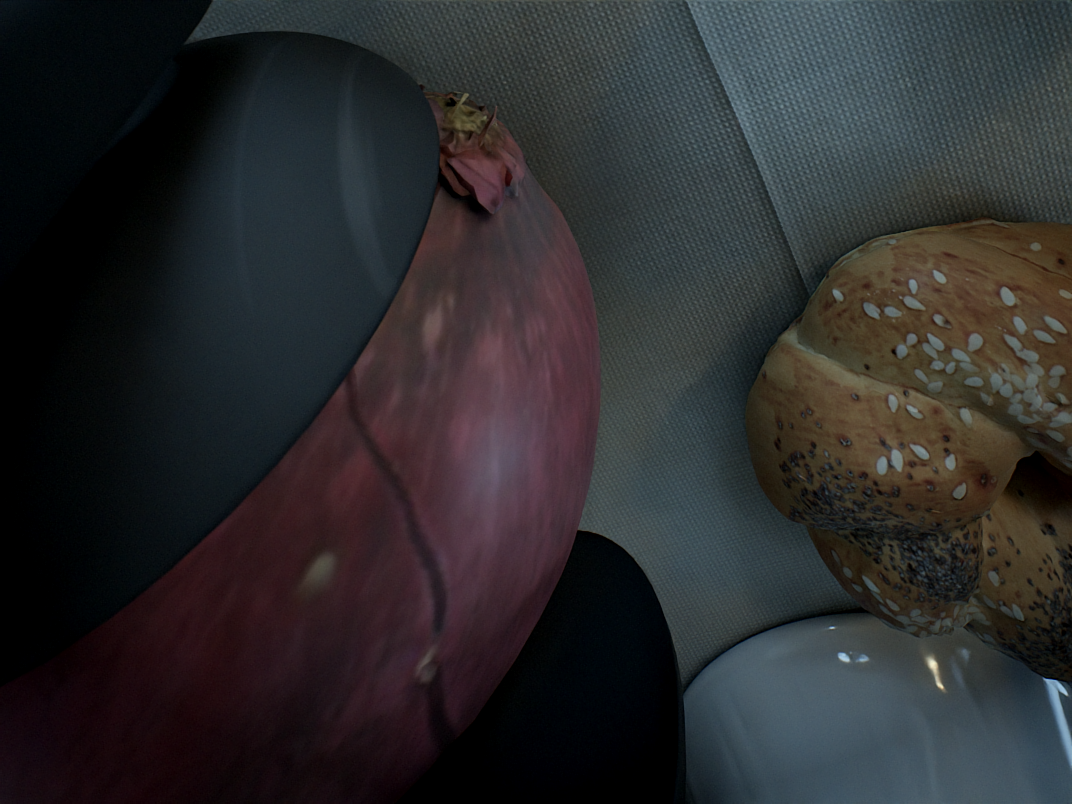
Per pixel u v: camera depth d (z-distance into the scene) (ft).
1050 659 0.248
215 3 0.300
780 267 0.314
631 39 0.287
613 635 0.195
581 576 0.215
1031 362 0.224
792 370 0.278
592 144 0.304
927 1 0.271
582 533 0.223
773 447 0.274
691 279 0.320
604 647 0.195
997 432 0.230
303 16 0.297
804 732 0.342
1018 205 0.293
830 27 0.278
